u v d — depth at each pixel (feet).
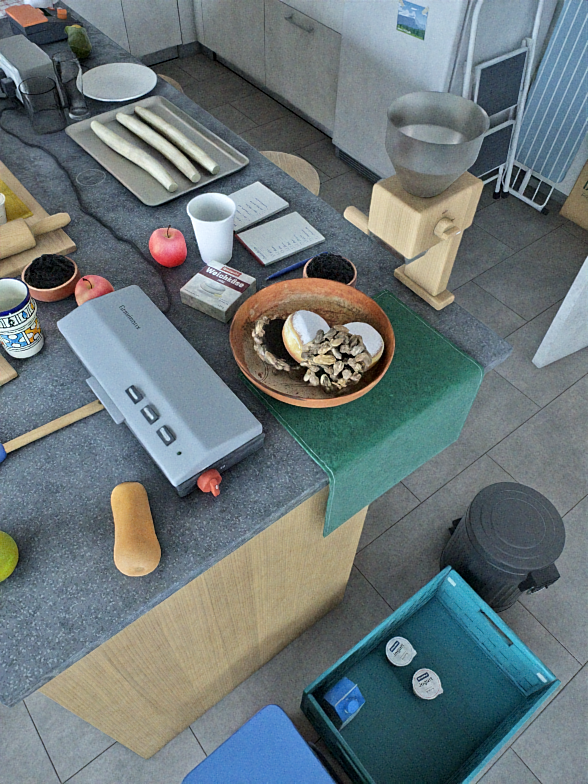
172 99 5.030
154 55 11.602
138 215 4.072
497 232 8.798
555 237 8.758
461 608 5.170
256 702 4.962
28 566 2.582
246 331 3.305
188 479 2.702
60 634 2.416
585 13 7.392
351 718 4.613
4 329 3.049
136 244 3.888
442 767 4.678
